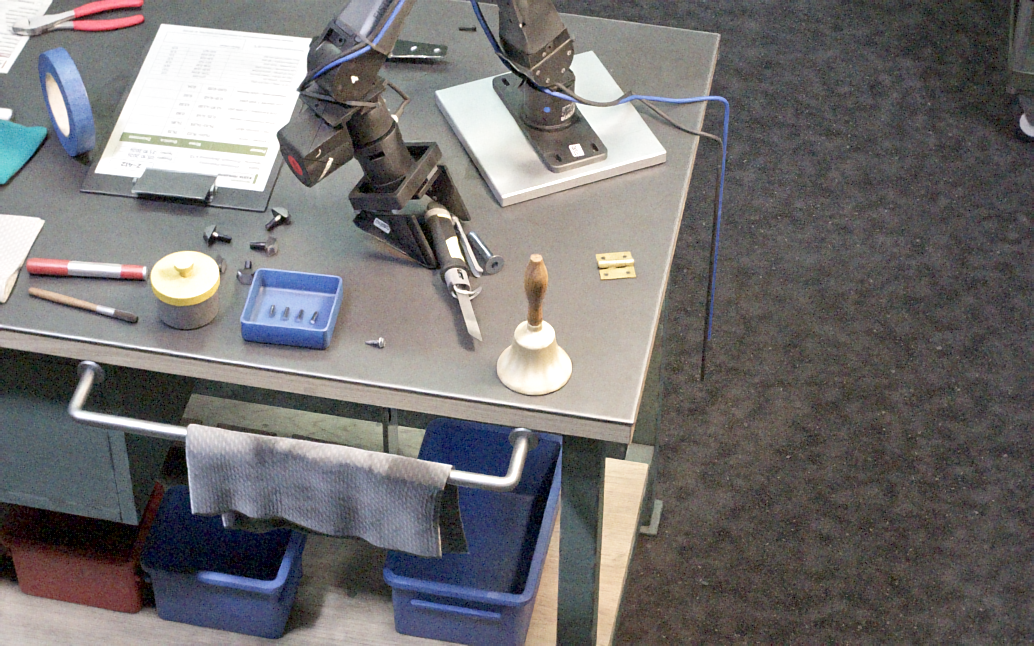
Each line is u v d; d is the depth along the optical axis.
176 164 2.889
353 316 2.708
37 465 2.926
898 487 3.680
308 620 3.231
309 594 3.263
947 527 3.621
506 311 2.715
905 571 3.559
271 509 2.685
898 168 4.223
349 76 2.627
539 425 2.627
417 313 2.712
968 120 4.323
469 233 2.793
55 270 2.740
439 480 2.591
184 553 3.308
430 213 2.796
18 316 2.705
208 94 2.985
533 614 3.241
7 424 2.886
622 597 3.292
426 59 3.045
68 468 2.917
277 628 3.191
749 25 4.518
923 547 3.592
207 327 2.694
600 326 2.699
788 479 3.692
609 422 2.602
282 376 2.657
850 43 4.483
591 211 2.838
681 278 4.014
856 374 3.855
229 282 2.747
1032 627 3.480
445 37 3.078
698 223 4.113
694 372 3.857
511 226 2.818
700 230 4.101
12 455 2.923
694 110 2.975
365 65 2.634
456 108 2.946
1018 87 4.171
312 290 2.729
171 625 3.222
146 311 2.712
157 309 2.714
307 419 3.499
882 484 3.684
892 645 3.458
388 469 2.599
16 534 3.215
